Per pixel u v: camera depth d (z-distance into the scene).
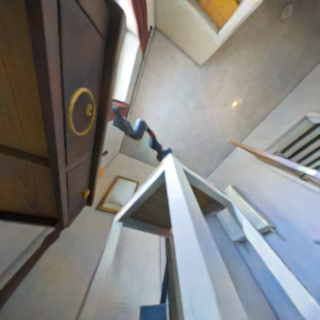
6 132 0.200
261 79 1.670
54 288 0.615
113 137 1.498
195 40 1.160
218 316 0.061
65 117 0.188
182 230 0.117
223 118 1.997
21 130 0.199
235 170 2.182
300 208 1.219
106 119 0.298
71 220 0.414
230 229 1.655
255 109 1.932
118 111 0.541
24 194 0.303
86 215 1.004
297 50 1.493
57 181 0.248
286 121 1.682
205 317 0.066
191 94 1.738
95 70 0.212
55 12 0.118
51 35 0.123
